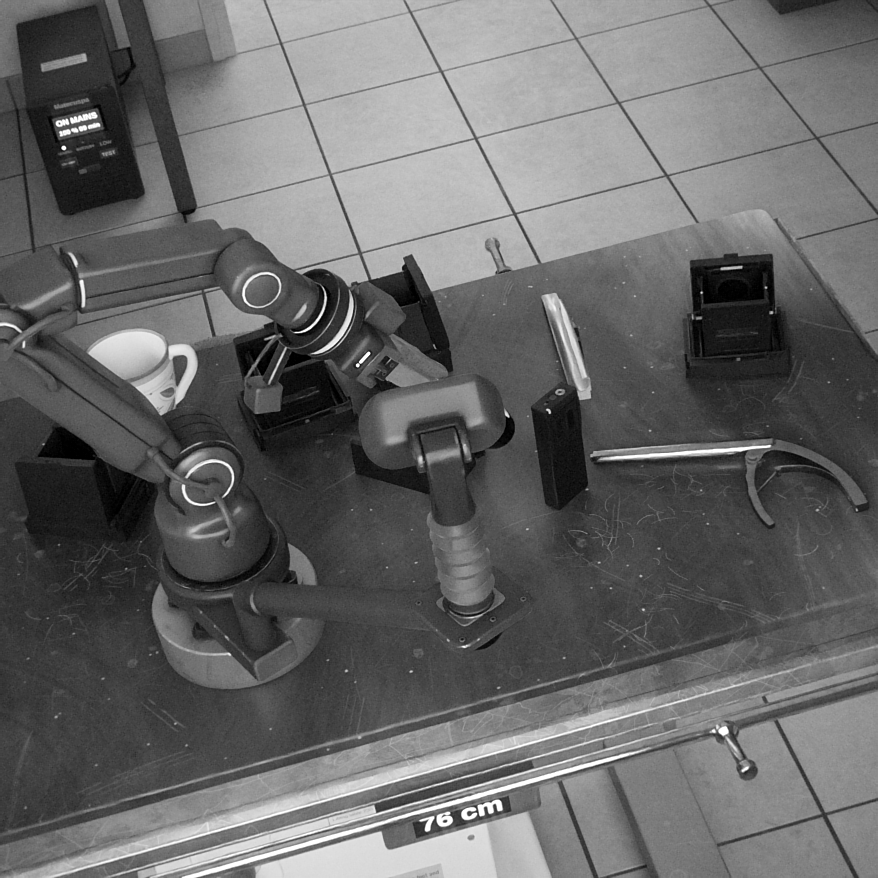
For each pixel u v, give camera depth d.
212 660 1.584
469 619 1.177
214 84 4.043
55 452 1.801
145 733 1.584
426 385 1.127
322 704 1.580
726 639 1.581
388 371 1.487
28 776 1.565
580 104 3.758
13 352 1.354
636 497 1.722
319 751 1.549
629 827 2.369
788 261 1.970
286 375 1.810
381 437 1.126
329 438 1.853
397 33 4.103
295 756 1.546
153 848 1.536
